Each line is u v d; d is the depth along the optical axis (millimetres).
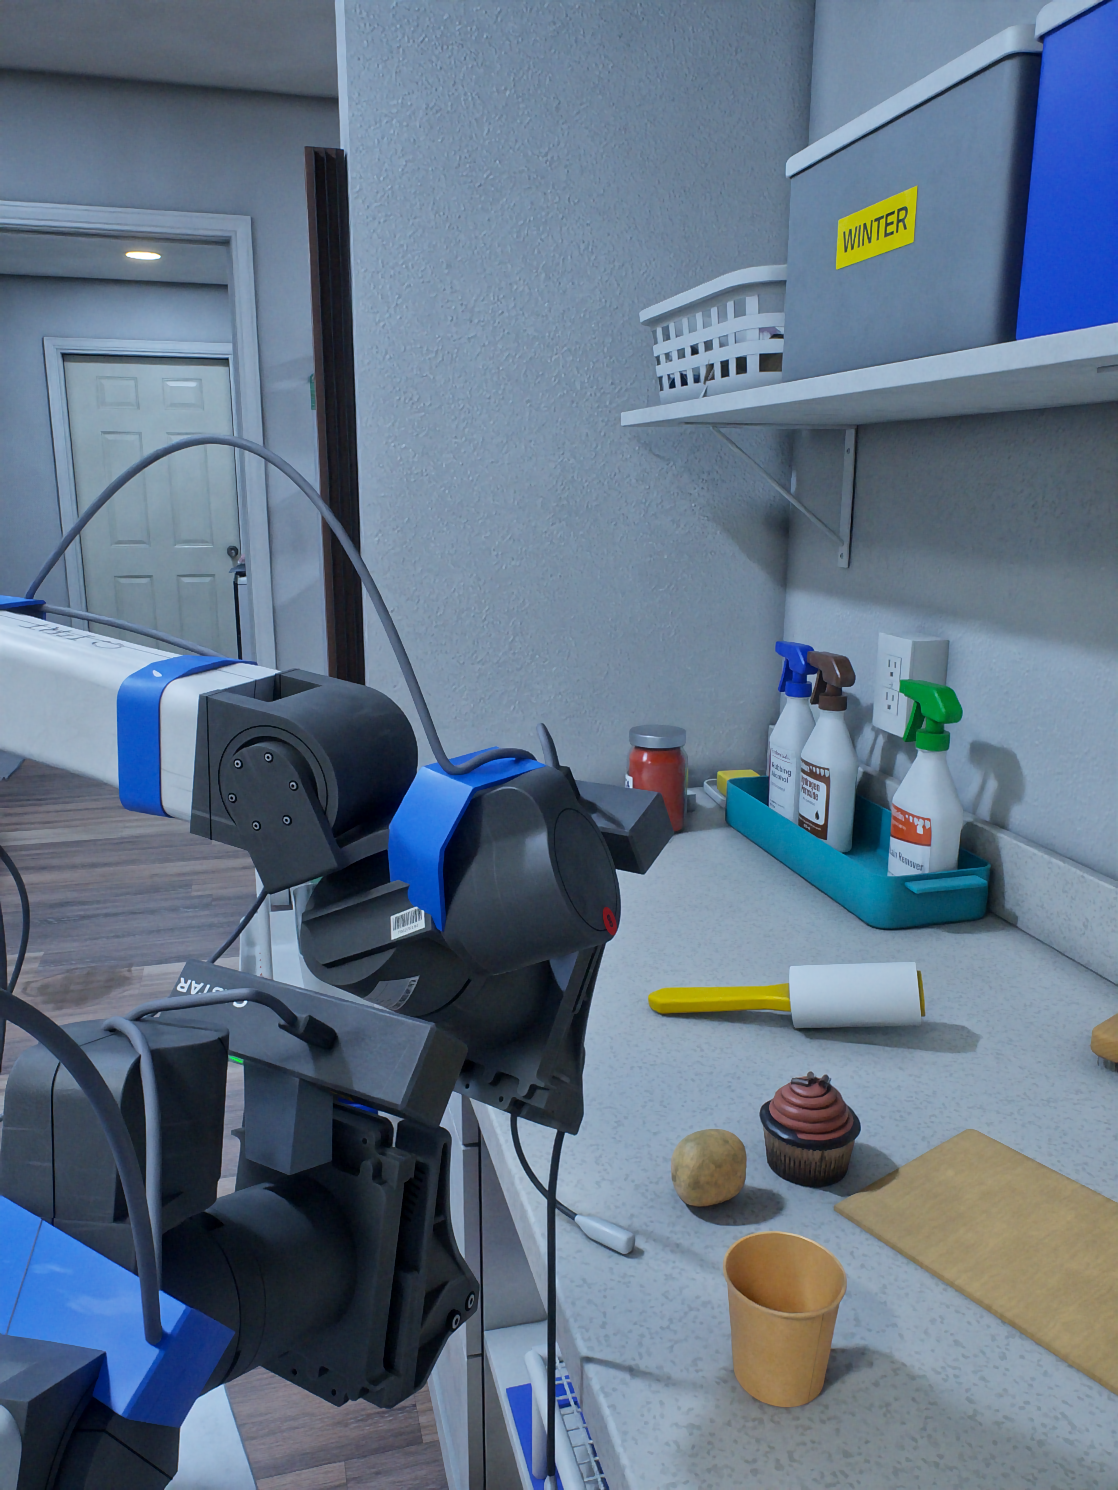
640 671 1619
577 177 1441
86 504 6390
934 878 1141
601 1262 657
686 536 1591
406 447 1461
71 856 4137
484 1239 1180
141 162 3098
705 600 1621
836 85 1432
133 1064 316
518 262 1446
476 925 408
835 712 1346
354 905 427
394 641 414
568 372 1494
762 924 1159
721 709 1668
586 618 1579
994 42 742
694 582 1610
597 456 1531
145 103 3069
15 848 4225
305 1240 386
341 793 413
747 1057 891
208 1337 297
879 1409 553
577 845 420
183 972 433
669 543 1587
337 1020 390
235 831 430
